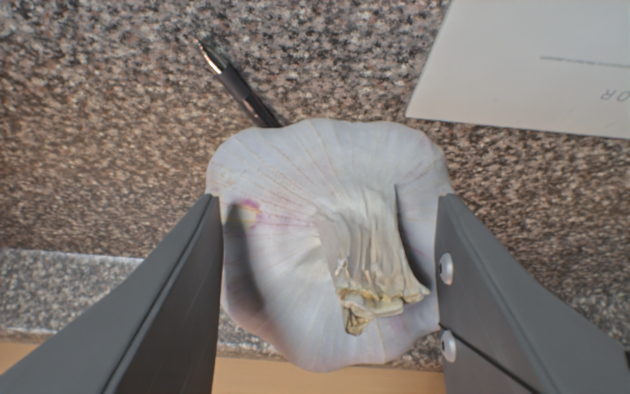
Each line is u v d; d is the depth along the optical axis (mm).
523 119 258
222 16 215
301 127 109
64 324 413
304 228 95
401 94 251
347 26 216
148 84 253
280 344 106
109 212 374
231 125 279
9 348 425
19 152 311
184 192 344
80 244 427
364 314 67
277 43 226
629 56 219
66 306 420
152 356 62
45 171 329
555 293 462
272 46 228
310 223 94
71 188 347
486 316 68
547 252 398
